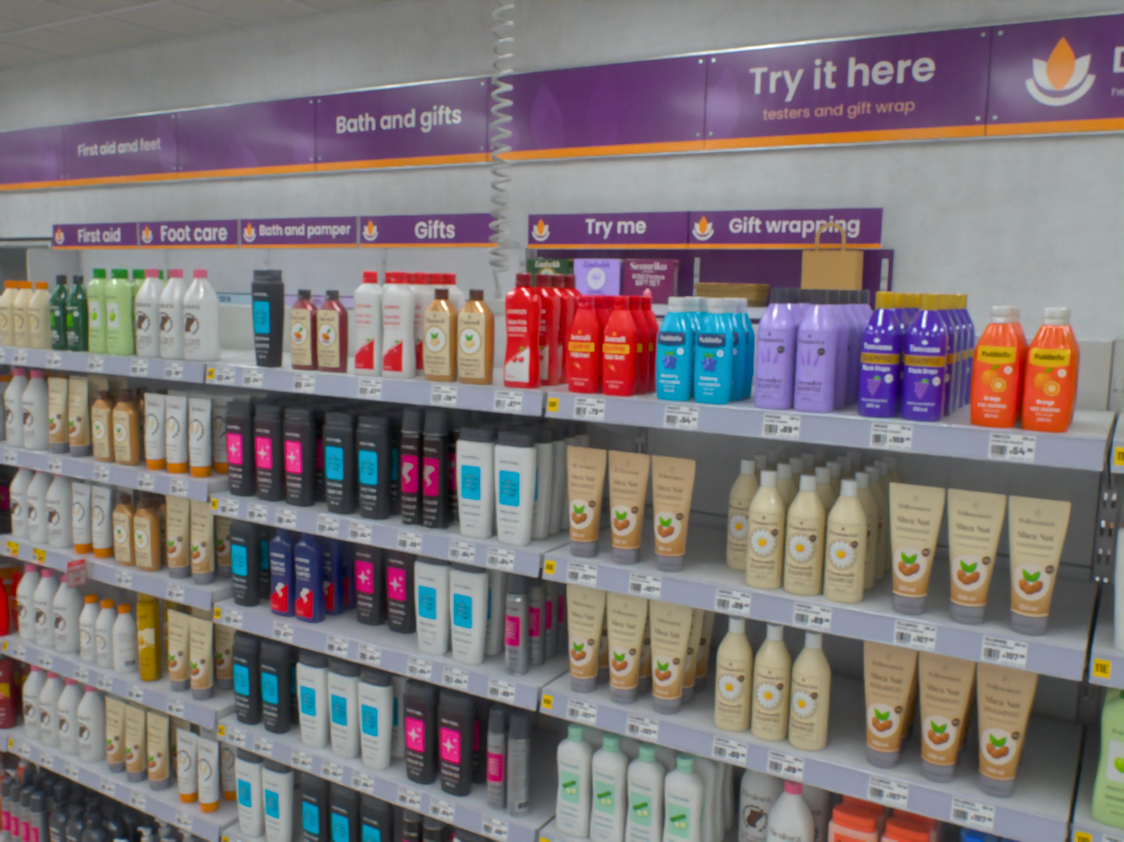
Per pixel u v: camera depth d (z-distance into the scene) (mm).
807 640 1639
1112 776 1411
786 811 1686
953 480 1835
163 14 5621
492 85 5032
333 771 2180
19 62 6931
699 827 1787
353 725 2179
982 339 1441
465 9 5089
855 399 1748
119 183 6585
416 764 2082
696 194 4562
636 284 4537
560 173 4910
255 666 2320
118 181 6593
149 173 6427
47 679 2799
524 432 1893
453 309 1932
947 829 1908
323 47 5596
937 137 3992
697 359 1671
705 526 2081
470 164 5147
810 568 1611
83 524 2609
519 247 5076
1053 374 1391
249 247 5664
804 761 1621
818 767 1610
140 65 6393
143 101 6414
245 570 2290
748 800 1819
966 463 1821
